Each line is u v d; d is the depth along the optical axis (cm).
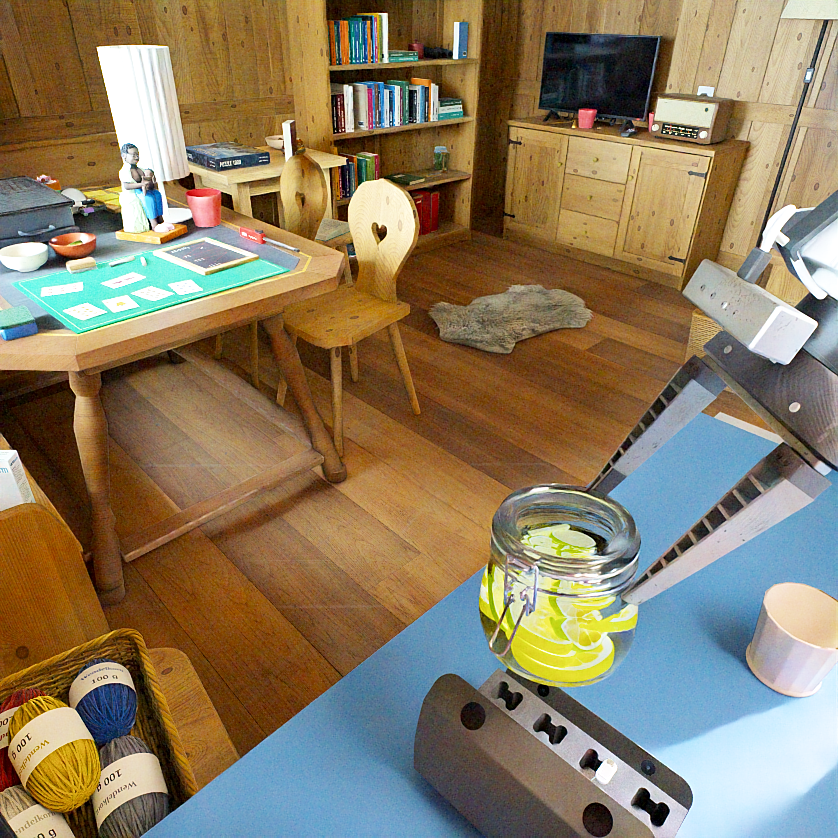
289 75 332.4
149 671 90.1
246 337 304.4
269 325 178.7
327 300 227.1
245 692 146.6
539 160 394.5
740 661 70.6
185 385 265.1
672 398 45.3
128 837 73.0
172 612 165.7
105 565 163.3
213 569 178.6
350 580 175.9
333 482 211.7
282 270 162.9
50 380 243.0
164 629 161.1
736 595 78.6
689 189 335.9
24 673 89.7
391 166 404.2
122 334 130.9
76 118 272.0
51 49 257.3
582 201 383.4
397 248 217.3
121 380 267.9
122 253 173.9
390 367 280.6
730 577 81.1
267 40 316.1
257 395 234.5
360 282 234.4
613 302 346.7
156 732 90.6
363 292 233.9
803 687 66.0
